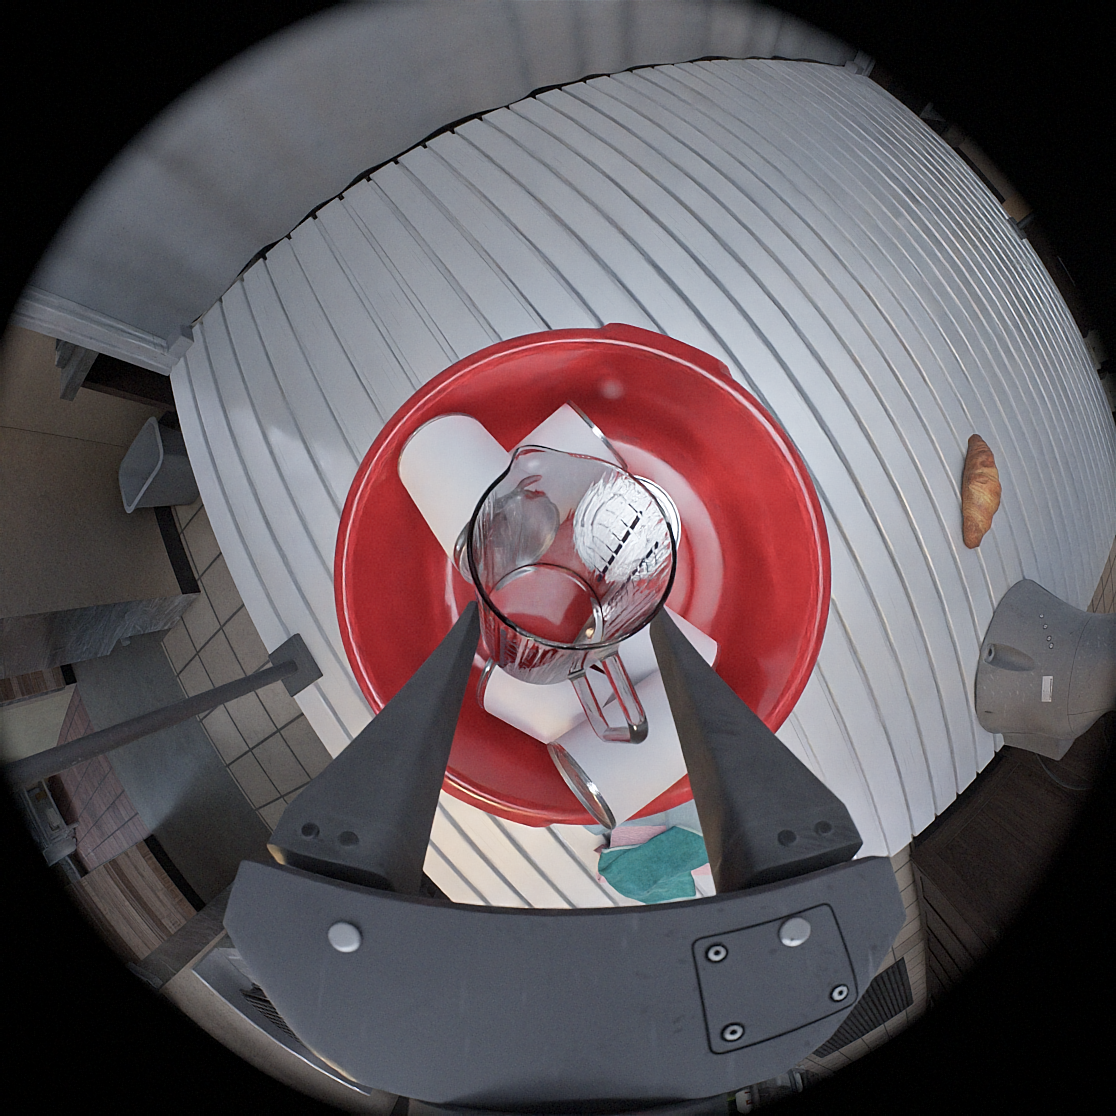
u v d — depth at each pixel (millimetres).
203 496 504
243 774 1294
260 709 1270
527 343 317
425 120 428
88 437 910
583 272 449
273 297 488
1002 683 356
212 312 502
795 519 318
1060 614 285
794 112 401
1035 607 335
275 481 490
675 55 392
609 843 464
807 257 427
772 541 362
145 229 274
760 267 428
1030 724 299
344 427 492
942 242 389
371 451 331
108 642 970
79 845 1700
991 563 404
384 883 70
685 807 432
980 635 408
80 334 288
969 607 417
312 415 483
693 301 439
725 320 436
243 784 1297
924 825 418
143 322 417
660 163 433
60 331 244
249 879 54
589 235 447
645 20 296
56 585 649
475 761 358
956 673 414
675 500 446
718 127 420
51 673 1257
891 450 420
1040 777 665
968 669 411
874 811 440
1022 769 785
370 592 364
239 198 359
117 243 249
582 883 467
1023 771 773
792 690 305
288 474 488
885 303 411
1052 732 251
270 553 493
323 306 493
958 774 411
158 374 691
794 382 438
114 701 1392
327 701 498
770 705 315
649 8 261
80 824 1624
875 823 429
